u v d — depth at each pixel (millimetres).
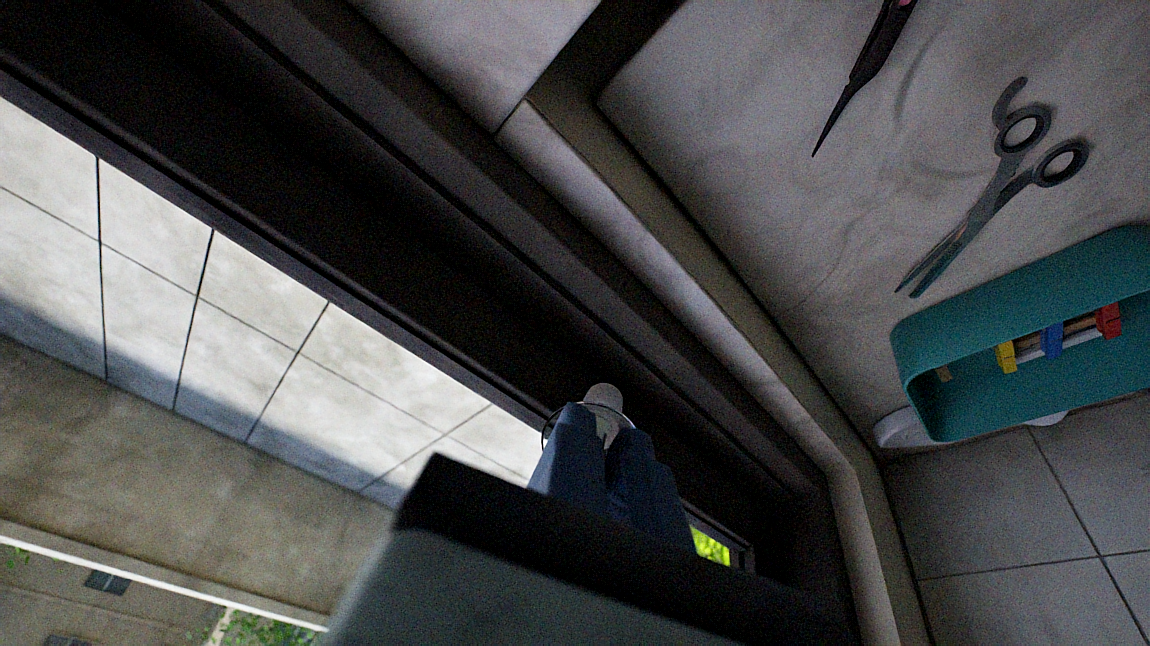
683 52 256
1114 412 418
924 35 230
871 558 409
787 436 427
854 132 276
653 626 66
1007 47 228
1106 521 388
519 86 220
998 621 414
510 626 56
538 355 292
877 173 294
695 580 82
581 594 67
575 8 191
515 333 284
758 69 257
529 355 286
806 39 241
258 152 201
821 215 324
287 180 207
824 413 447
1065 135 256
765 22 238
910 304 374
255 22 181
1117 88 233
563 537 77
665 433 371
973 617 430
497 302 283
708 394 346
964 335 334
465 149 223
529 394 273
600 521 86
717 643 69
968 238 311
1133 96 234
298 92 203
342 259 213
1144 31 212
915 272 340
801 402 393
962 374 423
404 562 58
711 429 372
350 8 200
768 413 409
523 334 289
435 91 224
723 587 84
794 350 450
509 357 272
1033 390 377
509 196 237
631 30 470
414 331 238
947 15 222
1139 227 282
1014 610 409
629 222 275
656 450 352
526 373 278
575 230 273
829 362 444
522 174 254
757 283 382
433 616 53
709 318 328
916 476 532
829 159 292
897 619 380
